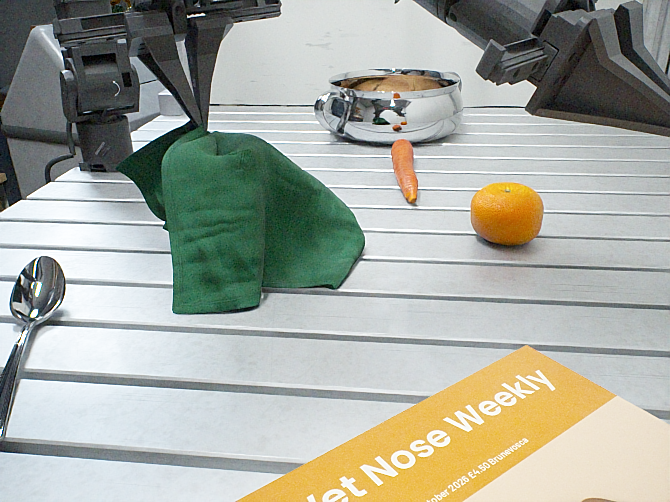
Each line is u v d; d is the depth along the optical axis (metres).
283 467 0.307
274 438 0.318
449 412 0.326
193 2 0.475
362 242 0.512
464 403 0.333
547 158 0.751
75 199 0.654
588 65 0.340
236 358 0.383
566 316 0.420
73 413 0.339
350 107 0.797
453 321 0.417
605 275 0.473
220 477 0.295
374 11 0.976
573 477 0.284
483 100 1.016
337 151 0.795
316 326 0.415
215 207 0.432
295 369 0.372
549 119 0.929
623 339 0.394
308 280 0.469
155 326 0.424
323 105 0.788
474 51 0.980
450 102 0.804
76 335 0.411
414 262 0.509
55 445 0.319
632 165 0.718
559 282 0.464
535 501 0.272
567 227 0.558
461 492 0.277
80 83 0.662
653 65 0.340
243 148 0.444
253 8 0.479
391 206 0.616
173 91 0.478
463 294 0.451
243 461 0.308
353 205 0.620
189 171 0.431
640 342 0.391
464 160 0.749
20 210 0.624
